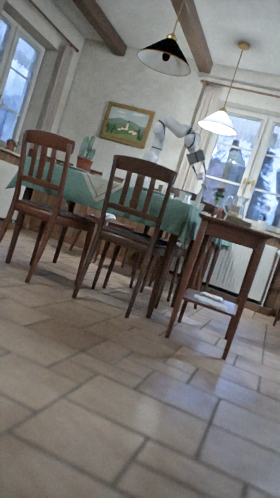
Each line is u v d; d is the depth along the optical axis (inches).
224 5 148.34
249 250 185.80
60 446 40.89
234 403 66.92
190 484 41.40
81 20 198.17
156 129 117.68
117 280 150.52
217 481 43.41
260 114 199.26
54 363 60.38
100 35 194.85
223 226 91.01
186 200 106.40
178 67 127.03
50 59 202.71
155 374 68.58
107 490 36.65
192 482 41.84
